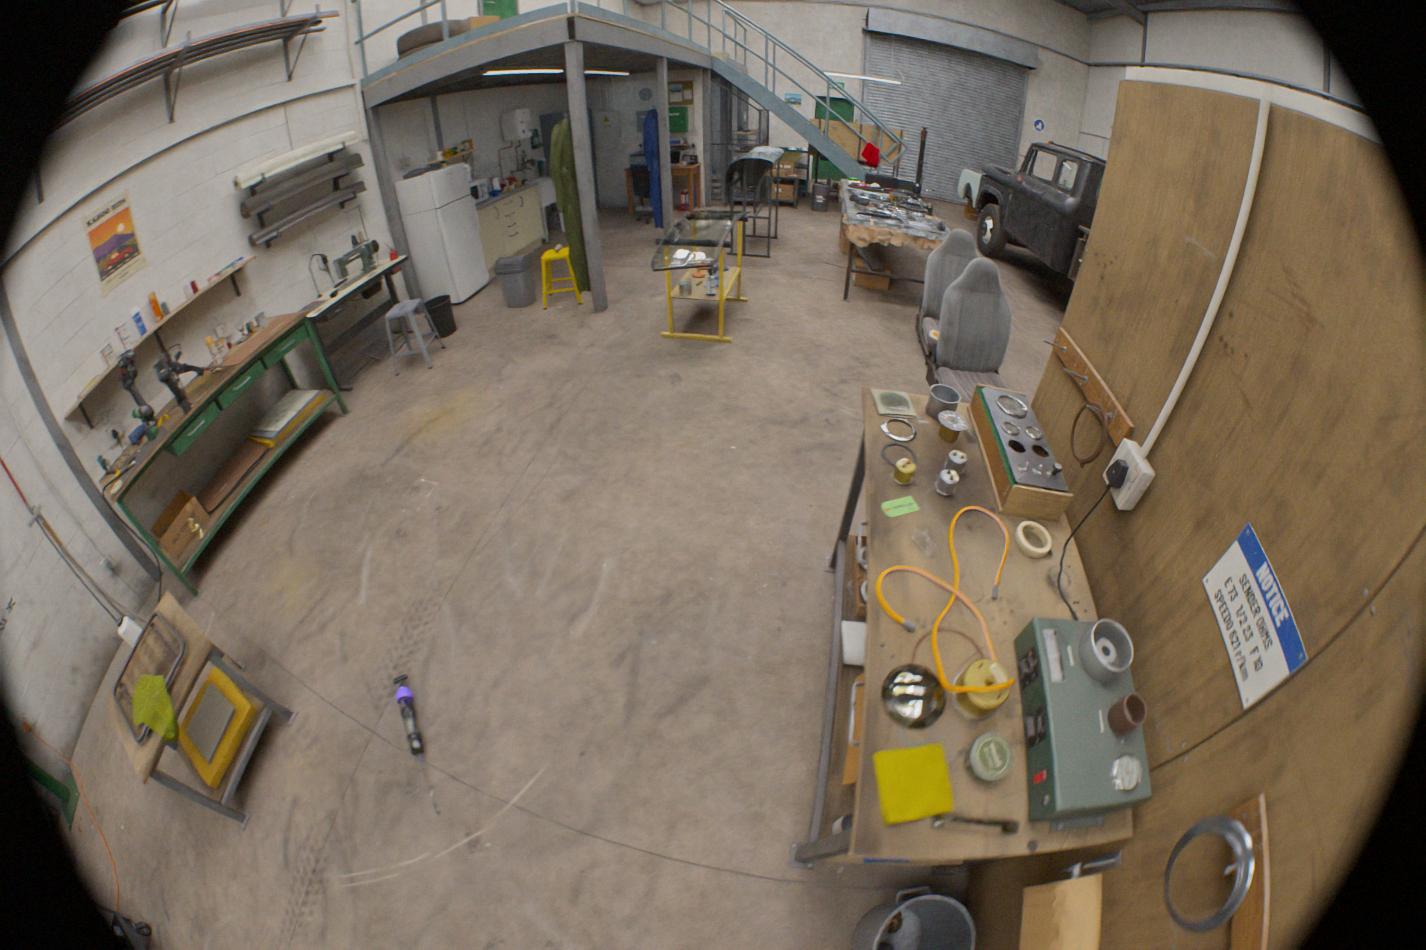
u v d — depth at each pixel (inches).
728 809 52.58
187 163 53.18
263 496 93.63
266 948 23.57
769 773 56.04
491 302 172.55
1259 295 14.94
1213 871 10.07
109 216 33.66
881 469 47.44
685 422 110.56
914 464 47.80
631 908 42.65
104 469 47.21
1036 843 20.91
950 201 352.66
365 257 127.32
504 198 183.14
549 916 40.81
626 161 265.75
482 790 52.38
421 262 161.52
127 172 33.85
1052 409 47.65
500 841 47.45
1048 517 41.25
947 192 348.71
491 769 54.81
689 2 163.84
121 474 47.81
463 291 171.42
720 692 64.92
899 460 45.57
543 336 146.05
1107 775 20.29
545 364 132.44
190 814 33.57
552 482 96.64
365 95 105.33
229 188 71.83
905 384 122.92
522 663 67.44
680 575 80.03
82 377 38.52
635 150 259.71
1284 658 11.43
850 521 71.82
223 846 32.86
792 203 291.43
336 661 63.80
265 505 91.16
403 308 125.04
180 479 77.39
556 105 230.99
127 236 42.32
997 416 47.90
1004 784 24.51
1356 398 7.46
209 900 23.88
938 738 27.74
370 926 33.87
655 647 70.26
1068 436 43.51
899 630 34.25
